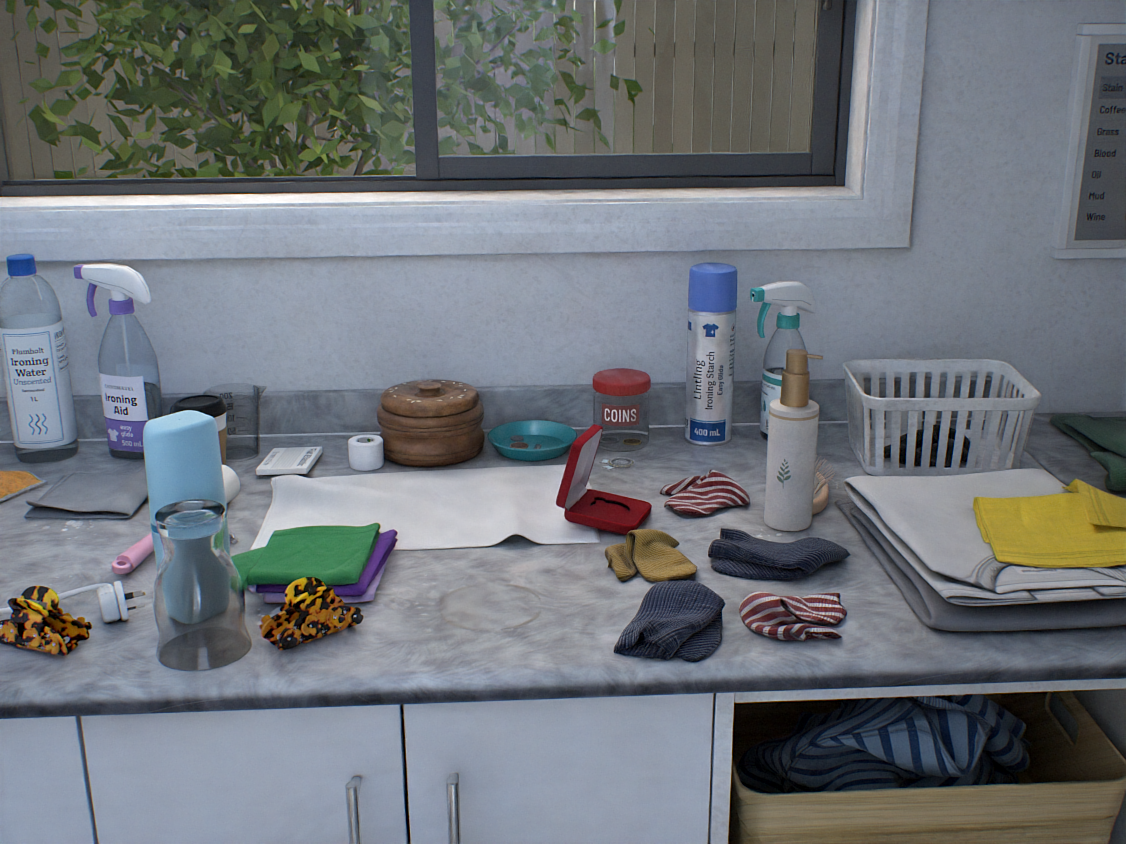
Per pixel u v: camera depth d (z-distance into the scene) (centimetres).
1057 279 188.8
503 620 135.1
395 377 187.2
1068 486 153.7
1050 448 181.4
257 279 181.3
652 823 133.9
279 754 128.5
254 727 127.3
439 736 129.0
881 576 144.4
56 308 172.5
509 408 187.5
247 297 182.0
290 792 130.0
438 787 130.9
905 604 138.2
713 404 180.3
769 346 189.3
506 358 187.3
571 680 125.6
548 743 130.0
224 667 126.3
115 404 174.7
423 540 152.8
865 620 135.0
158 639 131.5
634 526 153.4
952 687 130.9
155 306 181.6
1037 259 187.6
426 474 172.3
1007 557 138.5
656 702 129.3
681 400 188.8
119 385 173.5
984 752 160.5
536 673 125.7
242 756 128.3
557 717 129.1
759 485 169.0
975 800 141.6
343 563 141.2
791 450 152.1
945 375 192.5
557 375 188.6
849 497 165.3
